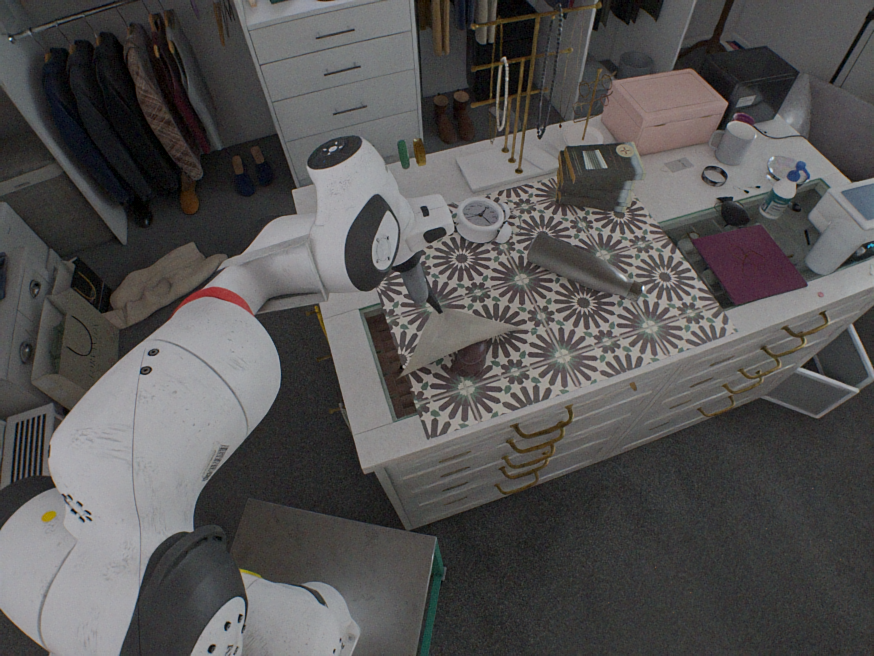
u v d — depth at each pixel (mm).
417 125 2519
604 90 2775
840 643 1440
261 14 1889
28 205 2165
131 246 2494
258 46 1935
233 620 313
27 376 1770
